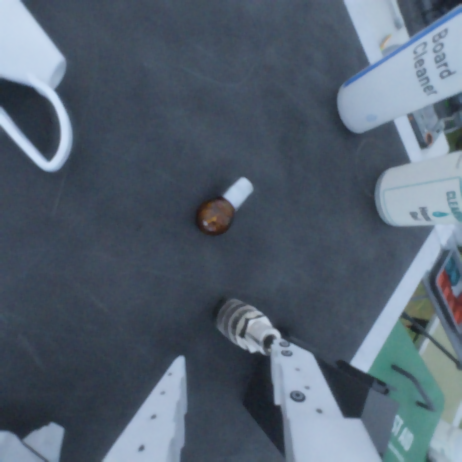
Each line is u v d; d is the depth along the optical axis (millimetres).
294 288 190
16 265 113
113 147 133
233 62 169
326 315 206
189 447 150
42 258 118
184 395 94
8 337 112
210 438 156
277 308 183
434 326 1261
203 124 158
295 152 193
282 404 94
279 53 187
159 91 145
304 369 92
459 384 1373
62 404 121
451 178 184
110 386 130
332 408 72
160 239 144
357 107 200
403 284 264
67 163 123
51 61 100
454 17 142
